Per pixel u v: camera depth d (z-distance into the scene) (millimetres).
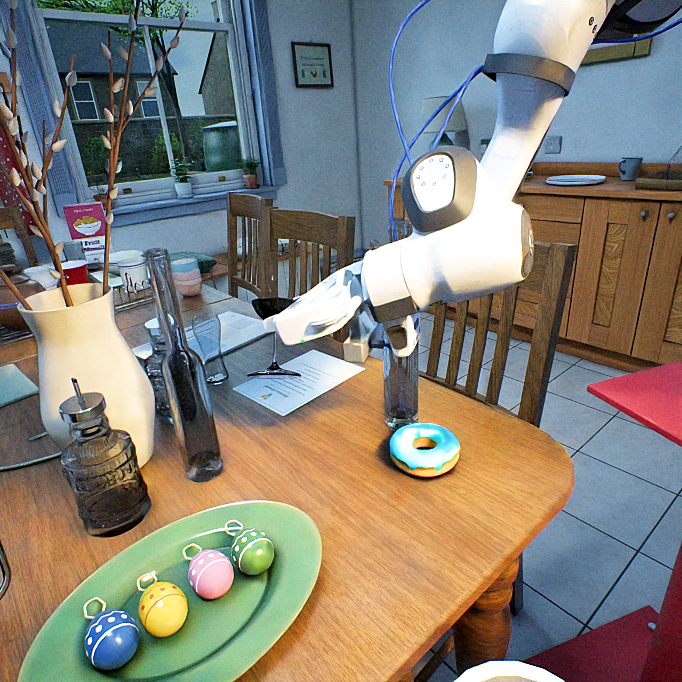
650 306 2103
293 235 1551
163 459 706
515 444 683
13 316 1170
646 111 2290
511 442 688
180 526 555
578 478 1683
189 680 398
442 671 1122
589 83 2438
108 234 611
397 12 3171
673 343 2081
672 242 1965
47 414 610
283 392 862
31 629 469
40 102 2416
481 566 501
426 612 458
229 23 3103
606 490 1621
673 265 1988
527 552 1412
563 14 505
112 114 540
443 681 1102
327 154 3663
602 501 1577
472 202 495
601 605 1246
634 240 2071
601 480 1666
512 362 2509
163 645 440
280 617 443
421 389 842
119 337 638
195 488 643
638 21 608
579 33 518
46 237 510
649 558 1366
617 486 1635
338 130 3670
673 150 2256
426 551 523
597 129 2475
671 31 2128
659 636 860
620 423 1960
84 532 583
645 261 2063
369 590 484
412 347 566
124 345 644
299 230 1528
